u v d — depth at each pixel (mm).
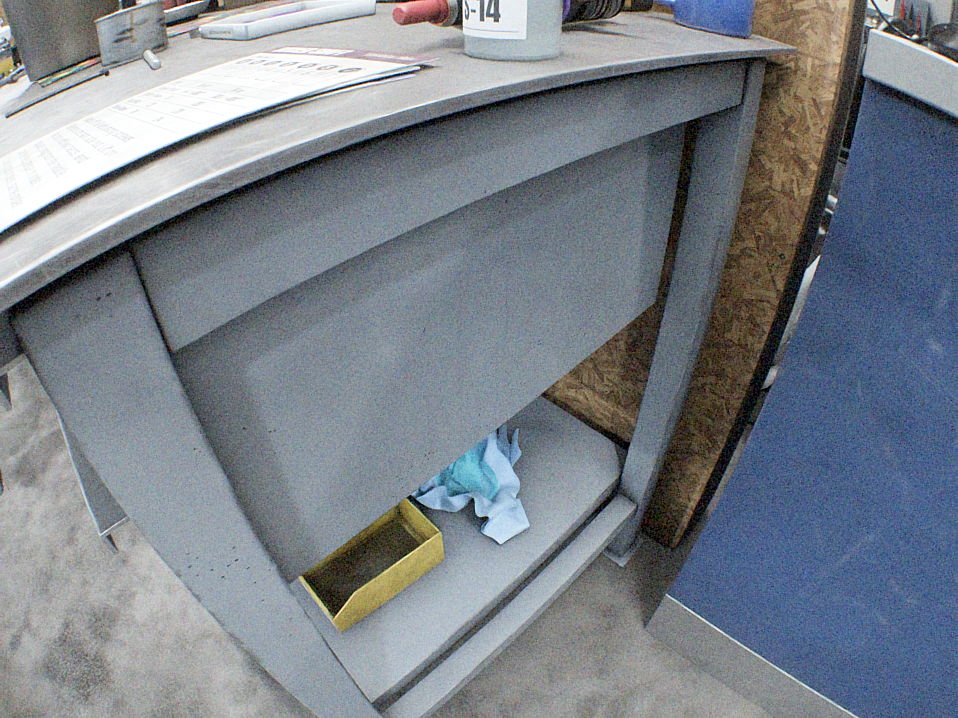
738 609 698
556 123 292
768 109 527
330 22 427
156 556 976
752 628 694
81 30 553
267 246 200
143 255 162
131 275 157
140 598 897
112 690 735
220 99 197
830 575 548
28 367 1412
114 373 166
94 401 163
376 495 420
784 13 449
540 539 814
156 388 183
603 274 528
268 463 320
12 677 686
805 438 506
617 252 529
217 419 277
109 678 752
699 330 672
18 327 130
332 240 223
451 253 358
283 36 378
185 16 819
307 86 198
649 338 827
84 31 558
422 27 354
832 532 524
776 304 642
